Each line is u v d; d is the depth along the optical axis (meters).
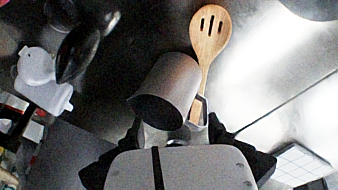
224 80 0.393
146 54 0.359
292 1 0.255
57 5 0.284
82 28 0.285
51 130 1.800
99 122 0.525
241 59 0.354
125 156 0.155
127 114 0.491
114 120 0.513
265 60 0.351
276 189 0.788
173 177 0.130
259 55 0.344
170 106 0.374
